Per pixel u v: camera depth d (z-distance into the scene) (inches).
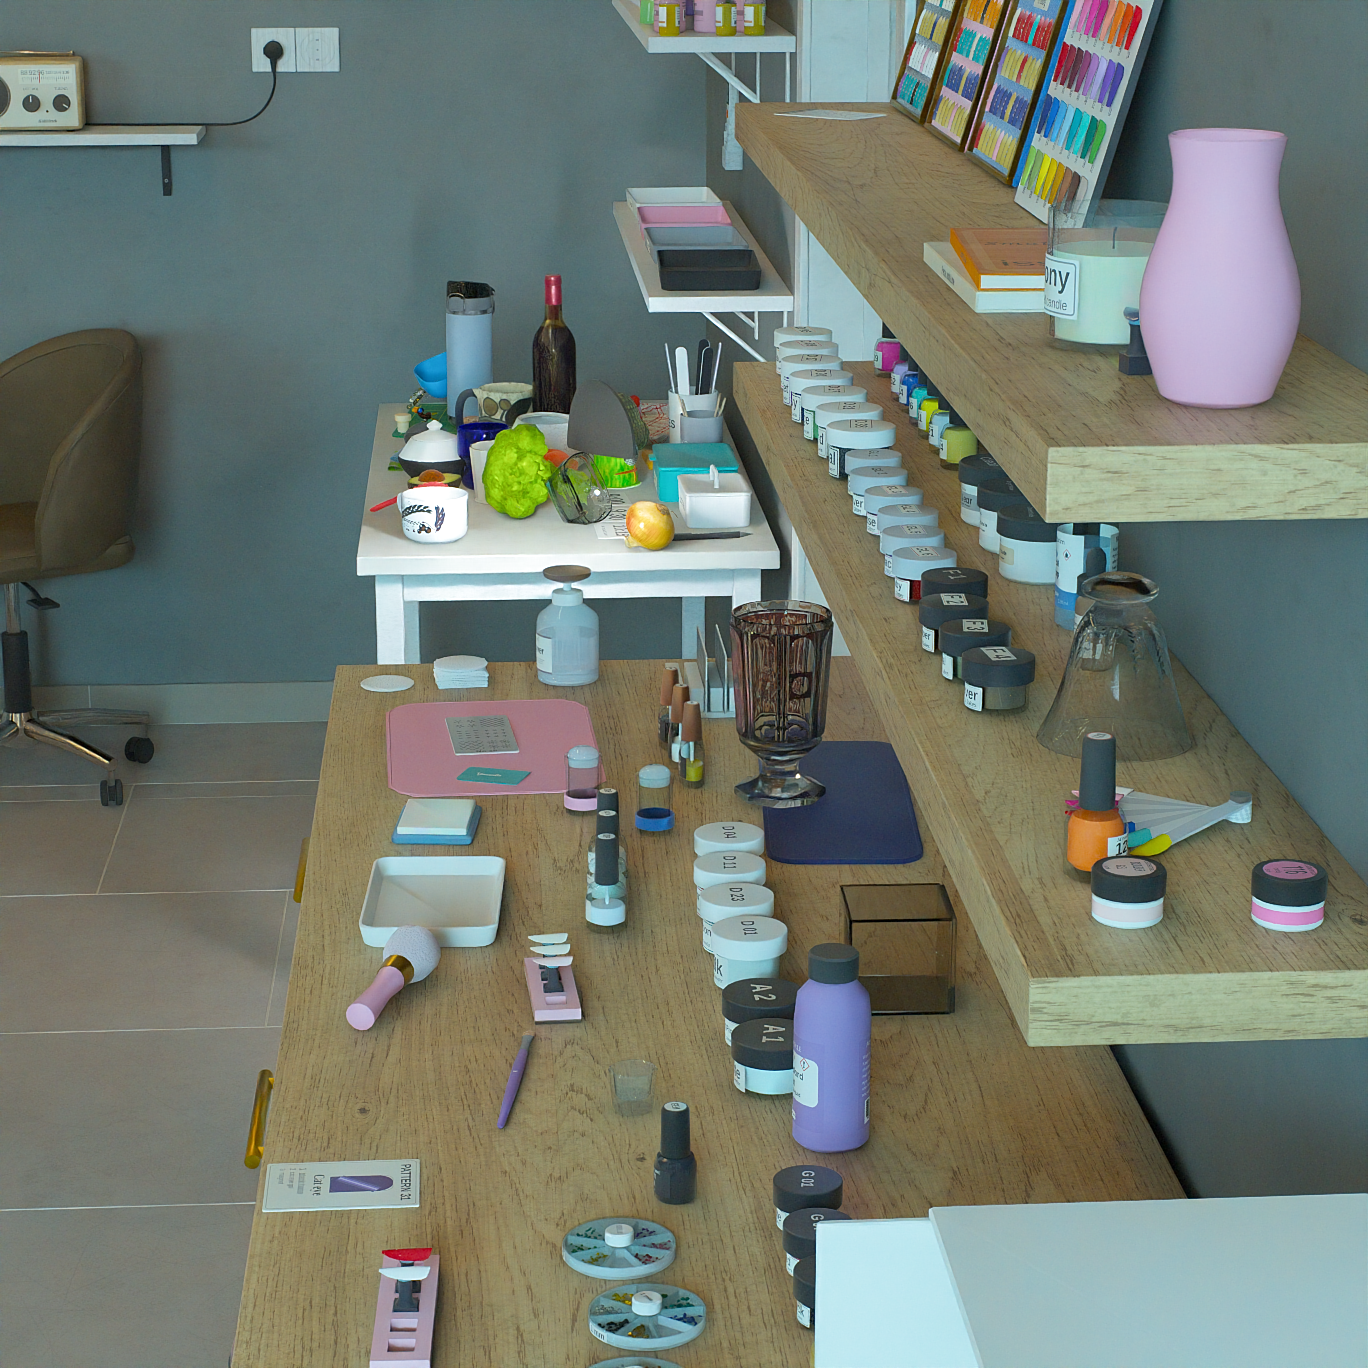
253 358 239.22
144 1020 186.34
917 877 100.47
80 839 219.02
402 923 95.86
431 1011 89.27
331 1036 87.45
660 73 235.32
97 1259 155.61
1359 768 63.16
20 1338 147.54
